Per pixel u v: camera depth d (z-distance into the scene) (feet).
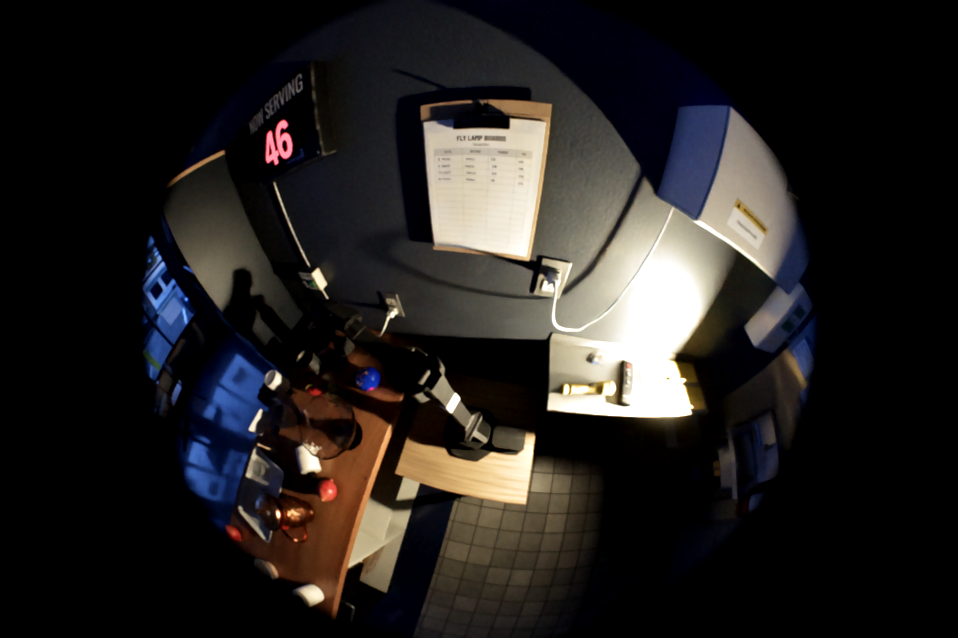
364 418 1.921
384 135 0.923
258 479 1.000
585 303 1.640
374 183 1.209
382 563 1.760
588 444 4.055
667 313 1.439
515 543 2.523
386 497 2.236
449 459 1.968
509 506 3.174
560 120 0.722
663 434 3.146
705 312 1.257
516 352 2.420
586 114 0.649
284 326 2.756
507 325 2.088
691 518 1.436
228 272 1.456
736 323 1.145
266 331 2.344
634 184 0.849
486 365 2.824
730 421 1.871
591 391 1.593
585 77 0.475
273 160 0.835
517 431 2.060
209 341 5.028
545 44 0.370
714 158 0.303
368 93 0.670
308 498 1.123
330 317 1.361
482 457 1.973
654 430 3.576
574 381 1.763
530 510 3.076
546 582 1.672
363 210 1.400
